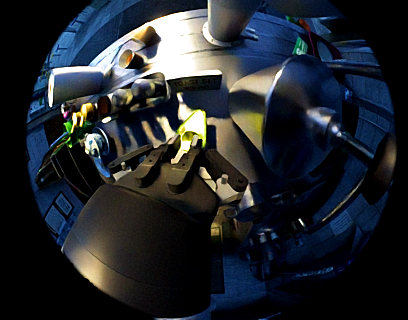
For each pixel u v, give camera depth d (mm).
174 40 205
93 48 481
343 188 270
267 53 222
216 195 65
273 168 90
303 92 57
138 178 57
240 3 56
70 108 229
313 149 77
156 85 178
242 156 303
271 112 68
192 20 173
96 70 177
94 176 309
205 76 162
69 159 171
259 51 221
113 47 170
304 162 86
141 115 244
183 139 247
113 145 281
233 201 78
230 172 83
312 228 55
